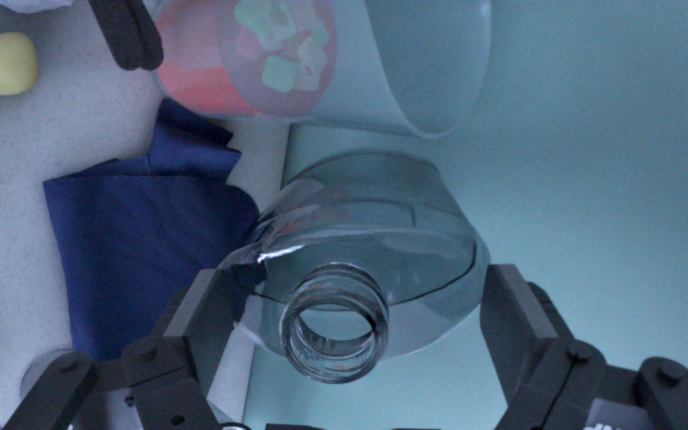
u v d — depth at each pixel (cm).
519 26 20.1
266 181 34.8
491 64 21.8
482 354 24.8
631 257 17.9
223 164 30.5
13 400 27.9
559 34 18.6
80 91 23.8
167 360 9.8
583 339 20.1
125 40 20.0
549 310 9.8
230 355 39.2
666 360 7.0
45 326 27.7
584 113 18.5
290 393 38.1
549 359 7.8
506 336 10.1
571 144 19.3
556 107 19.6
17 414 8.9
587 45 17.6
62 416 8.9
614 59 16.8
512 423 6.2
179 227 29.9
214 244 31.0
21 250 25.1
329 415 34.8
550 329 8.6
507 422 6.2
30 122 22.8
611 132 17.7
